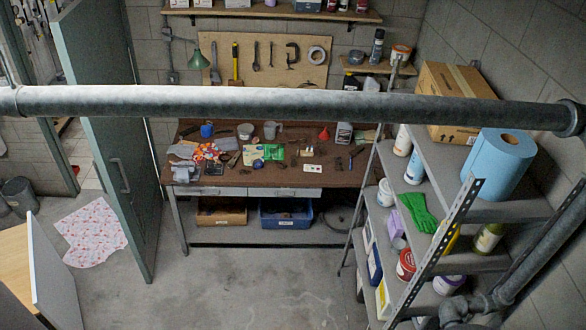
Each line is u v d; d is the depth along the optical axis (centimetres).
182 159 238.0
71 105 60.9
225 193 235.8
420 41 229.3
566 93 109.1
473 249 137.5
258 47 231.5
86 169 350.8
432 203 157.3
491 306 129.9
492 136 109.5
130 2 208.5
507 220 110.6
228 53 233.2
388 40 233.6
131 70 235.5
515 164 104.1
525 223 129.0
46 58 351.8
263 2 212.6
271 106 63.5
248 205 303.2
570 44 106.2
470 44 169.4
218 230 280.7
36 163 290.3
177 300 253.0
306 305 257.7
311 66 242.3
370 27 227.2
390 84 167.8
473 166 114.9
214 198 295.1
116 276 262.9
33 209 296.0
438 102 65.8
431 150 134.6
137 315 241.0
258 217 293.8
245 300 257.5
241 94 63.1
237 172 231.8
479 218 109.0
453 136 135.8
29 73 240.9
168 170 228.9
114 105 61.5
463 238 142.7
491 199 114.6
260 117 65.0
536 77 123.7
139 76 242.7
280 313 251.6
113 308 242.9
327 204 304.5
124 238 290.2
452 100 66.5
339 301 261.6
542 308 116.1
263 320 246.6
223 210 295.8
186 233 276.1
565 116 67.8
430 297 160.0
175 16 216.6
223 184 226.6
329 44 232.1
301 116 65.0
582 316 97.7
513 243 135.5
